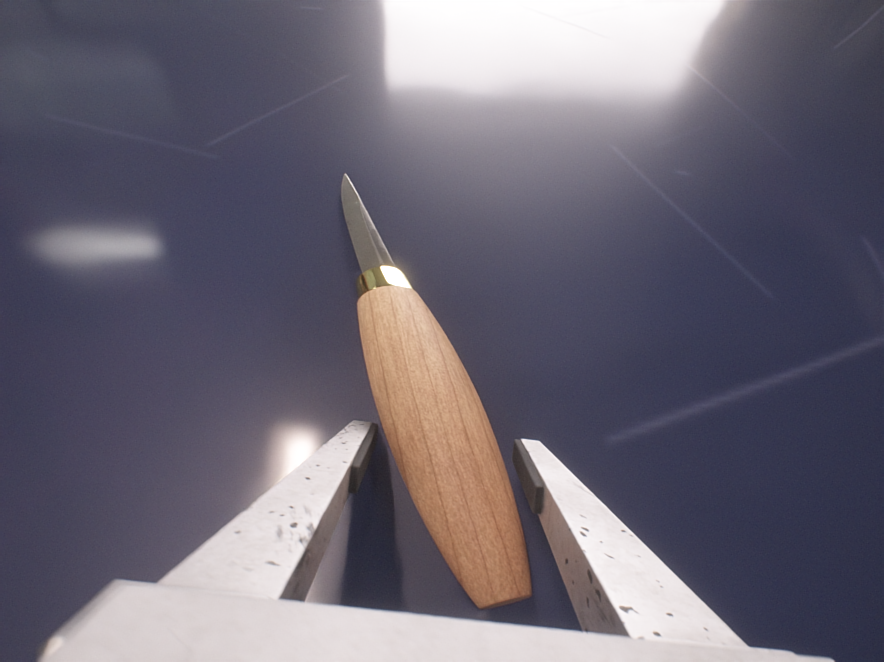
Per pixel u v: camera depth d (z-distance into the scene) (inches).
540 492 4.19
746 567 5.15
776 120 10.46
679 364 6.59
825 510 5.58
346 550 4.95
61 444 5.35
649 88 10.83
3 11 10.62
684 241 8.02
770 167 9.43
